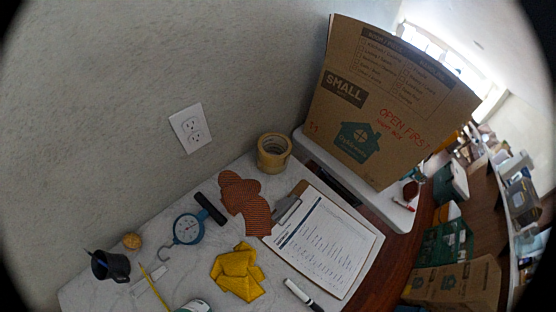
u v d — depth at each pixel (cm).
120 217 24.2
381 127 37.0
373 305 63.8
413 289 57.7
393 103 30.7
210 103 28.5
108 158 17.0
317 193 43.4
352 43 29.0
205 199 37.4
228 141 40.8
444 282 36.9
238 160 49.0
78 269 13.9
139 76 15.1
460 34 130.2
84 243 15.9
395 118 32.3
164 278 24.4
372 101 35.1
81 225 14.8
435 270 52.7
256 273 28.7
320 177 135.9
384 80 29.1
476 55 140.4
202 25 16.8
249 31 23.0
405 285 68.8
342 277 28.4
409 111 28.2
